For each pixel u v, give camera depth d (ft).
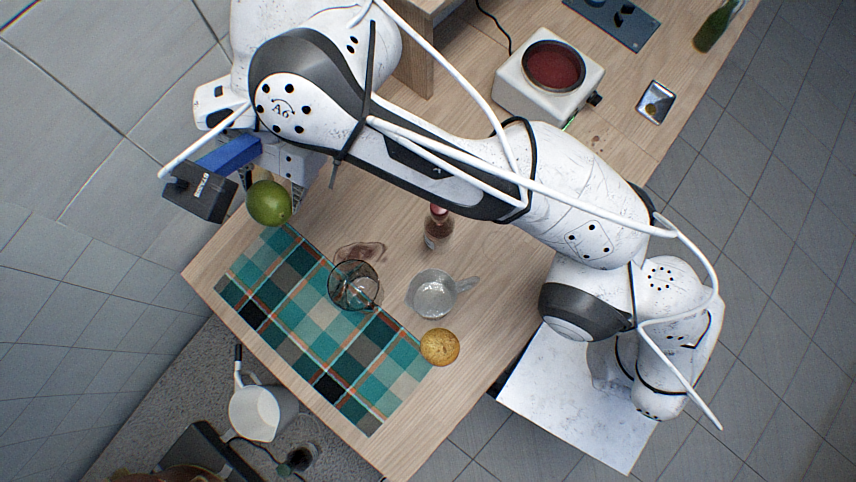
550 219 1.461
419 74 3.142
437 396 2.892
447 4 2.455
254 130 1.580
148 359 3.503
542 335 3.576
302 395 2.887
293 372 2.924
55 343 2.320
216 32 2.047
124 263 2.540
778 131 6.616
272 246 3.135
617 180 1.491
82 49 1.467
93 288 2.396
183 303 3.479
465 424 5.535
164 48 1.841
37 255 1.856
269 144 1.673
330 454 3.569
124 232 2.396
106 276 2.449
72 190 1.863
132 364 3.312
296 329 2.992
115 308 2.709
